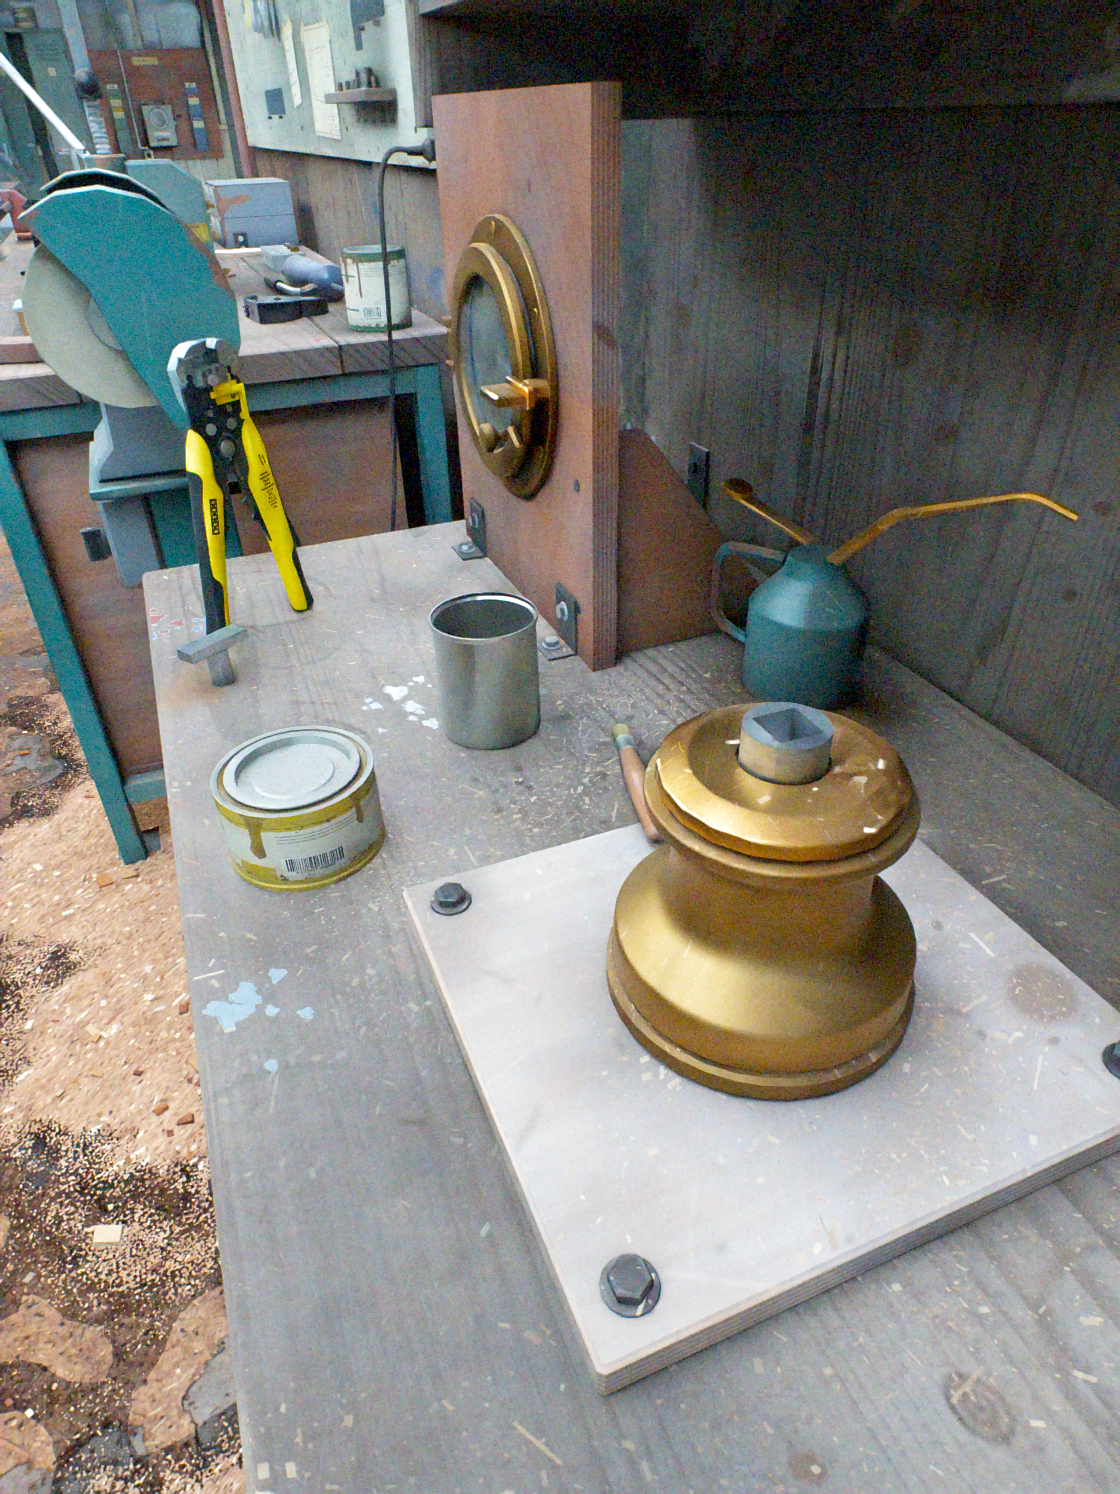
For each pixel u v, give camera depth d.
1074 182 0.516
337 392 1.461
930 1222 0.330
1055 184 0.526
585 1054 0.389
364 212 1.982
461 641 0.566
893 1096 0.369
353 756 0.515
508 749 0.609
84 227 0.760
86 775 2.006
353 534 1.627
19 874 1.735
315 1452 0.291
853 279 0.690
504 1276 0.334
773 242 0.765
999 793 0.558
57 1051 1.403
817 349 0.745
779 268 0.766
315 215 2.469
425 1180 0.364
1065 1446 0.287
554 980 0.422
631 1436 0.292
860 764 0.352
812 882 0.323
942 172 0.595
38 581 1.432
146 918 1.622
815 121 0.689
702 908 0.365
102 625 1.545
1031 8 0.500
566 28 0.751
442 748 0.612
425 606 0.790
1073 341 0.538
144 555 1.087
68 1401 1.024
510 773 0.587
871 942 0.374
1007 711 0.649
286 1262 0.340
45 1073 1.371
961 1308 0.321
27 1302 1.111
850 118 0.657
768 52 0.697
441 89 0.740
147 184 1.680
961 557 0.655
